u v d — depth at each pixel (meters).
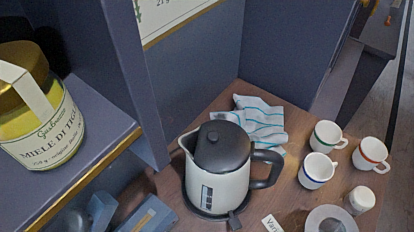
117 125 0.202
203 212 0.544
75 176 0.170
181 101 0.633
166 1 0.413
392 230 1.274
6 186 0.163
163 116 0.595
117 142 0.195
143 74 0.177
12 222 0.145
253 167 0.641
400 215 1.329
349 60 1.155
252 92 0.828
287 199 0.577
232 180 0.428
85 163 0.178
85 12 0.140
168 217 0.500
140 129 0.211
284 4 0.615
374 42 1.280
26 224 0.147
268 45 0.740
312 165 0.611
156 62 0.477
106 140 0.192
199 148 0.430
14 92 0.116
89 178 0.182
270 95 0.818
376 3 1.124
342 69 1.105
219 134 0.425
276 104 0.790
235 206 0.525
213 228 0.537
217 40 0.635
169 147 0.689
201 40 0.572
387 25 1.417
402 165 1.563
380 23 1.444
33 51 0.132
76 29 0.167
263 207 0.567
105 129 0.199
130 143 0.208
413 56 2.481
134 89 0.177
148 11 0.391
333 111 0.927
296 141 0.692
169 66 0.519
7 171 0.171
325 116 0.911
